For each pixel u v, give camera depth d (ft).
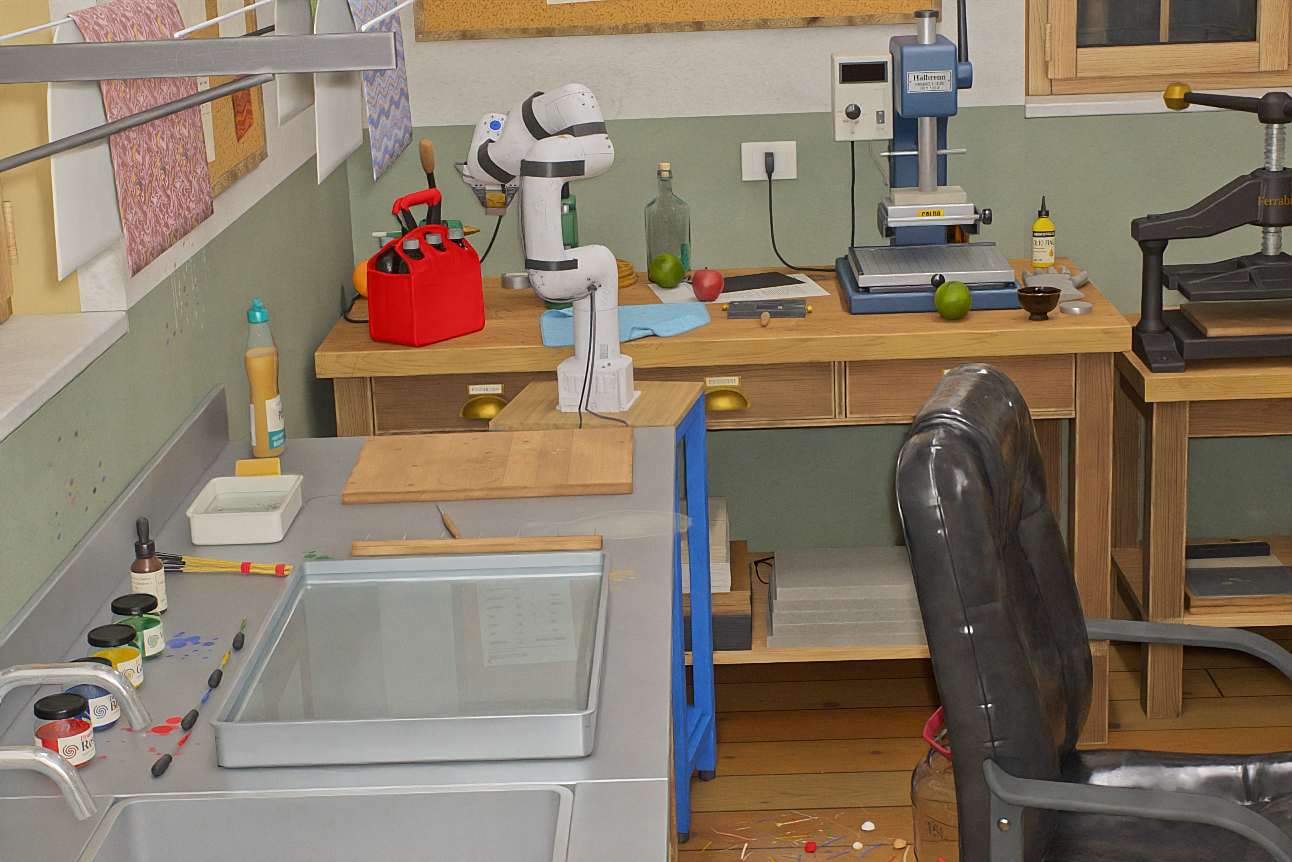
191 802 6.838
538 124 12.542
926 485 8.125
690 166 15.368
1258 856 8.785
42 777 7.030
